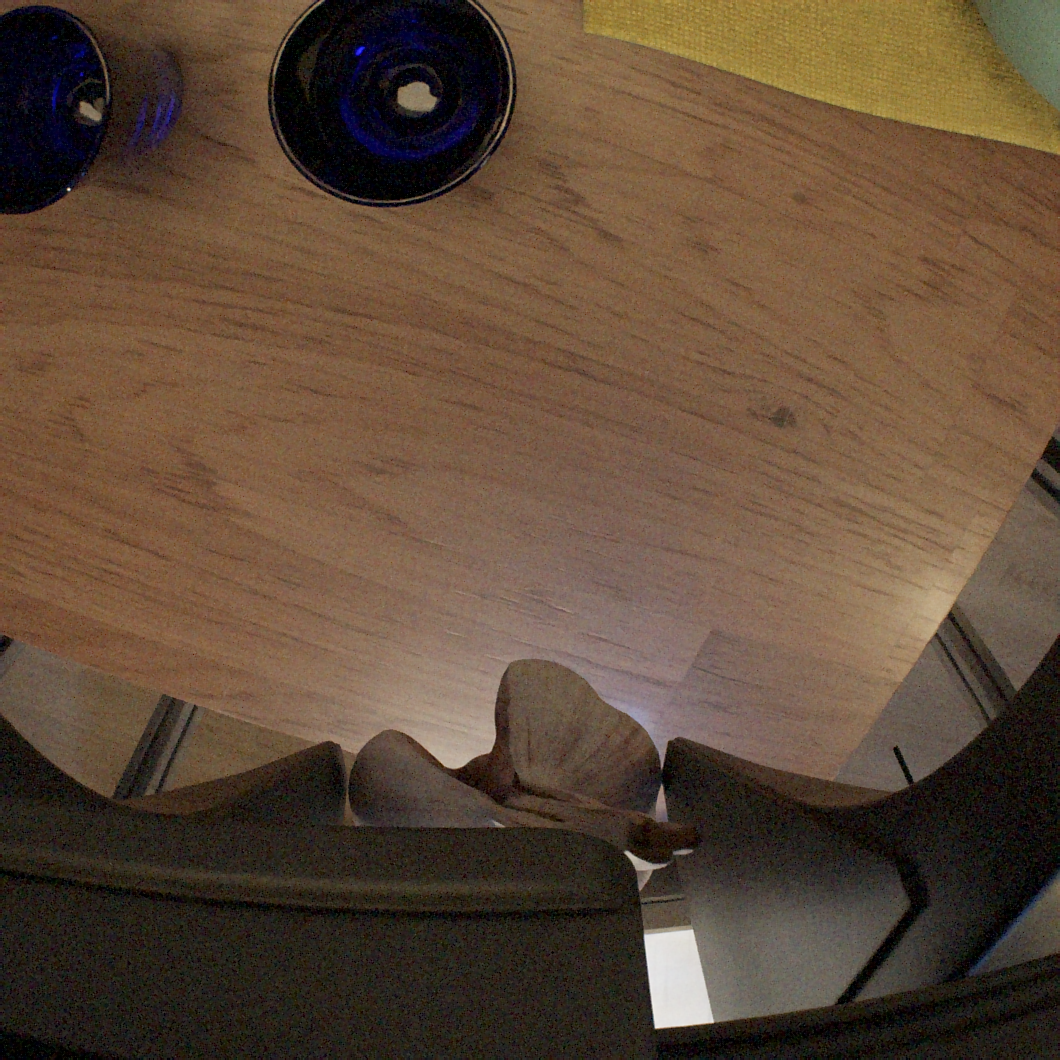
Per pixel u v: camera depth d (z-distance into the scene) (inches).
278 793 4.26
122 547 10.09
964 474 9.56
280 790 4.30
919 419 9.22
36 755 2.05
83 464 9.52
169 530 9.97
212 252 8.32
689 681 11.06
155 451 9.45
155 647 10.86
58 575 10.31
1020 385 8.96
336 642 10.77
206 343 8.82
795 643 10.77
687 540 10.02
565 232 8.28
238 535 10.00
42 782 2.07
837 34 7.08
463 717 11.36
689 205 8.12
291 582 10.33
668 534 9.98
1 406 9.11
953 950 2.12
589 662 10.90
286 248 8.33
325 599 10.44
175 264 8.36
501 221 8.23
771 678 11.05
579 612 10.52
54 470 9.55
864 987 2.70
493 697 11.19
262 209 8.11
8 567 10.26
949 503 9.76
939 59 7.11
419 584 10.33
